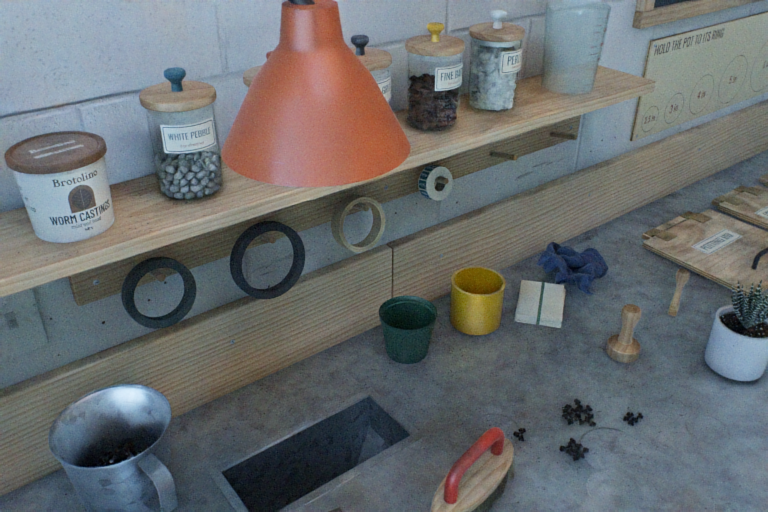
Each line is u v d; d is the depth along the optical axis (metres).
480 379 1.212
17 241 0.796
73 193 0.765
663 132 1.742
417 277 1.356
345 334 1.298
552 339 1.309
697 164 1.870
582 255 1.513
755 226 1.691
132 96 0.898
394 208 1.274
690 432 1.108
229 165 0.573
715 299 1.425
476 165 1.329
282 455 1.103
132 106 0.903
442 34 1.171
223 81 0.966
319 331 1.253
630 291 1.448
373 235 1.175
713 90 1.784
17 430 0.969
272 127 0.545
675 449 1.077
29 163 0.745
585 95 1.250
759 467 1.047
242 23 0.948
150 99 0.816
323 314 1.241
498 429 0.958
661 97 1.648
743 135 1.966
